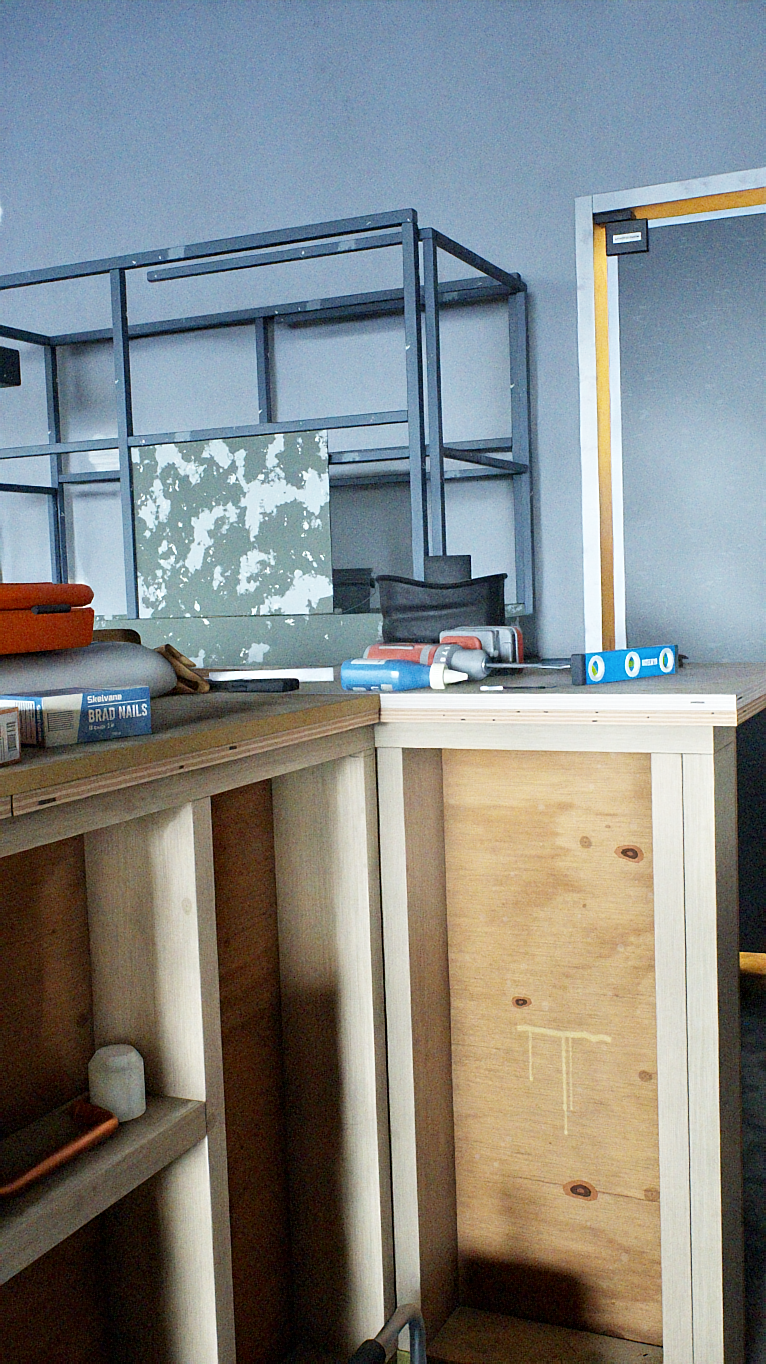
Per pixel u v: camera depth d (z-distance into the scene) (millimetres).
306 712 1514
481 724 1688
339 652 3144
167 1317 1420
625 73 3537
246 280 4065
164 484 3315
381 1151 1771
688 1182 1626
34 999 1342
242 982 1714
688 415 3588
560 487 3707
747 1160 2450
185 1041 1380
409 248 2978
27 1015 1332
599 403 3656
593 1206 1829
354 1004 1756
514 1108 1866
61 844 1381
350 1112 1773
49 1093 1363
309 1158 1806
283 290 4015
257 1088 1749
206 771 1377
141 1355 1439
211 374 4144
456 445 3737
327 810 1749
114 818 1233
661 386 3608
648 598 3669
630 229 3583
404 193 3826
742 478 3550
